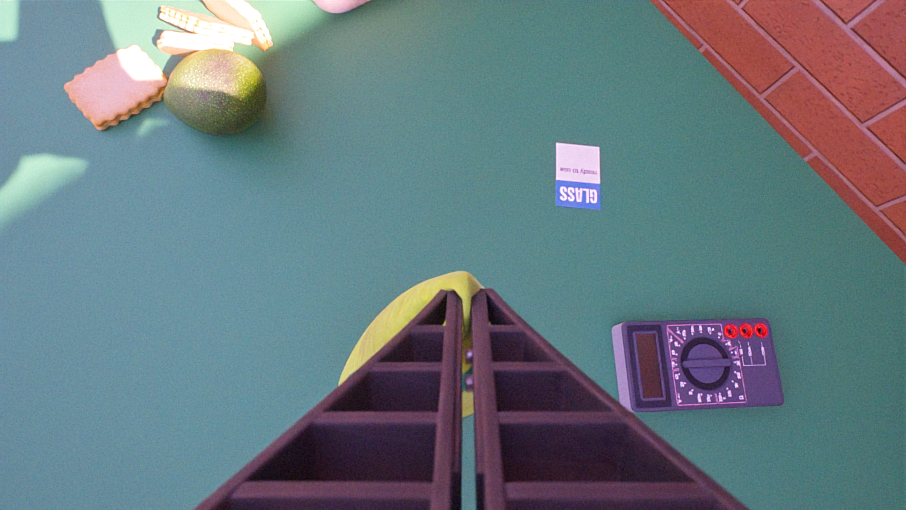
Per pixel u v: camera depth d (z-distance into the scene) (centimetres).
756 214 50.9
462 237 47.2
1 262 42.5
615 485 6.9
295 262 45.0
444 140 49.3
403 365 9.8
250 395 42.0
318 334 43.7
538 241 47.8
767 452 45.3
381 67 50.5
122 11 49.1
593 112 51.8
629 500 6.7
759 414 46.0
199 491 39.9
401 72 50.6
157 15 49.4
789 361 47.5
